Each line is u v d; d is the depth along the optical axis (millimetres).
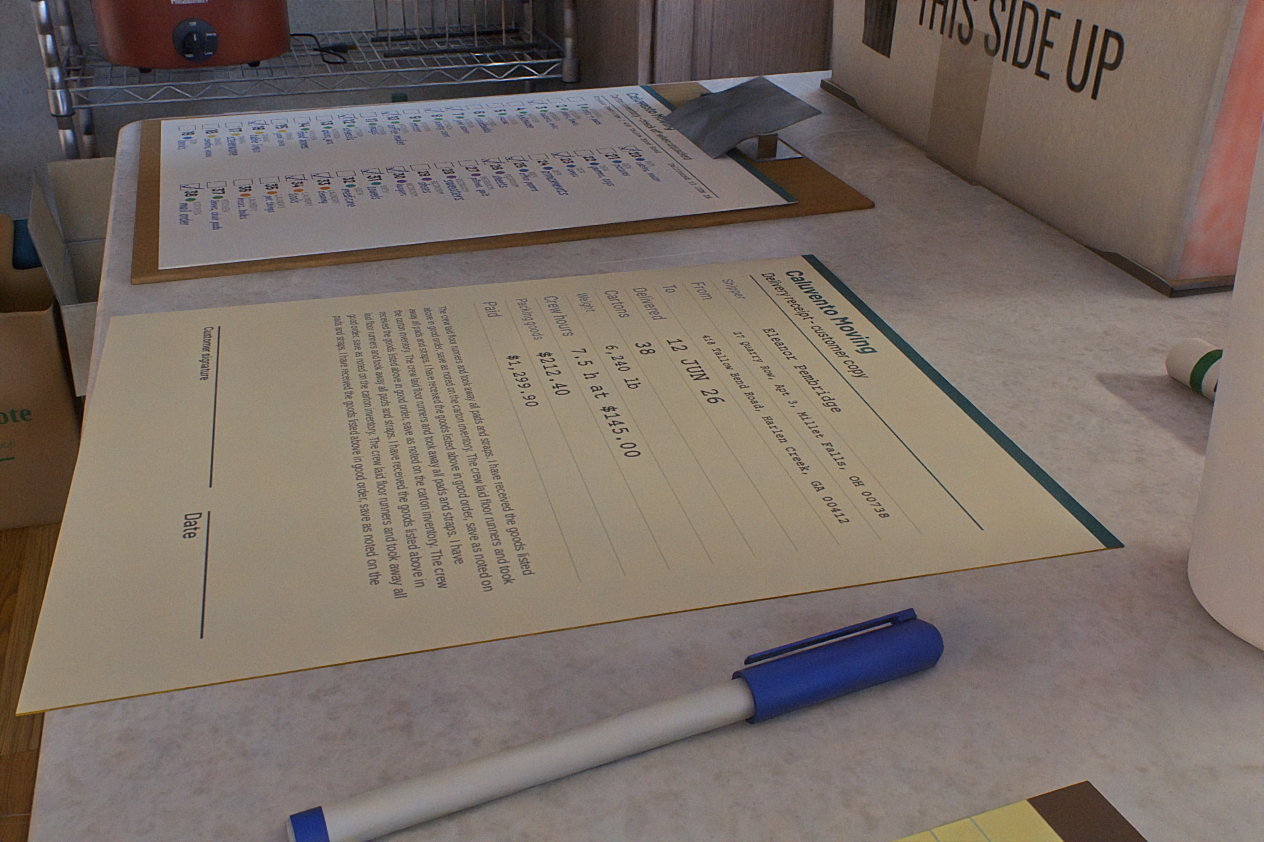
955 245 529
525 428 388
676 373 422
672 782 259
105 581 318
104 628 302
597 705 279
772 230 544
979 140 587
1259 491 280
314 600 311
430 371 422
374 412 397
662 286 488
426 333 449
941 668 291
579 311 467
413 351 436
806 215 560
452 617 305
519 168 606
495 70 2600
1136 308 472
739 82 770
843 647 279
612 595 313
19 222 1984
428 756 265
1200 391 405
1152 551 333
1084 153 514
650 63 2051
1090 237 518
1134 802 256
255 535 336
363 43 2498
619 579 319
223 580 319
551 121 677
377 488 357
